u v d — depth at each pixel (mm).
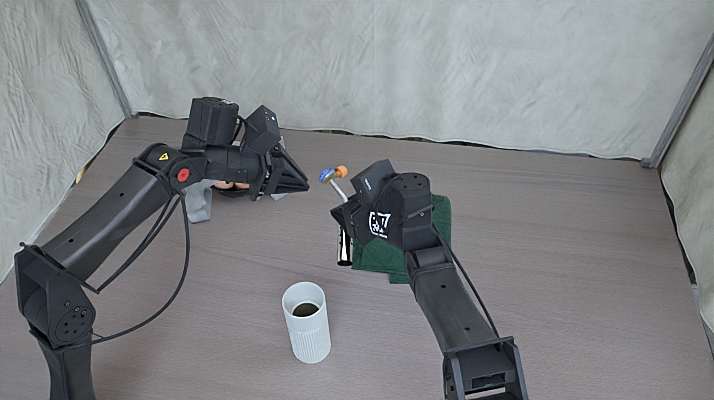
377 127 1570
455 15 1277
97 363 1115
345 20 1339
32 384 1088
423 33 1333
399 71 1411
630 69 1299
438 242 830
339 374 1084
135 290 1237
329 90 1508
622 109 1377
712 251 1162
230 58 1475
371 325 1158
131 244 1331
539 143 1514
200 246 1321
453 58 1362
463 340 621
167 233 1352
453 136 1552
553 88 1377
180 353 1126
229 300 1212
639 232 1313
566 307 1176
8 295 1237
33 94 1310
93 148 1554
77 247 713
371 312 1180
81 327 749
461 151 1532
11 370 1110
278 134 851
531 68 1342
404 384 1066
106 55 1527
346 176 1475
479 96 1439
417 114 1520
